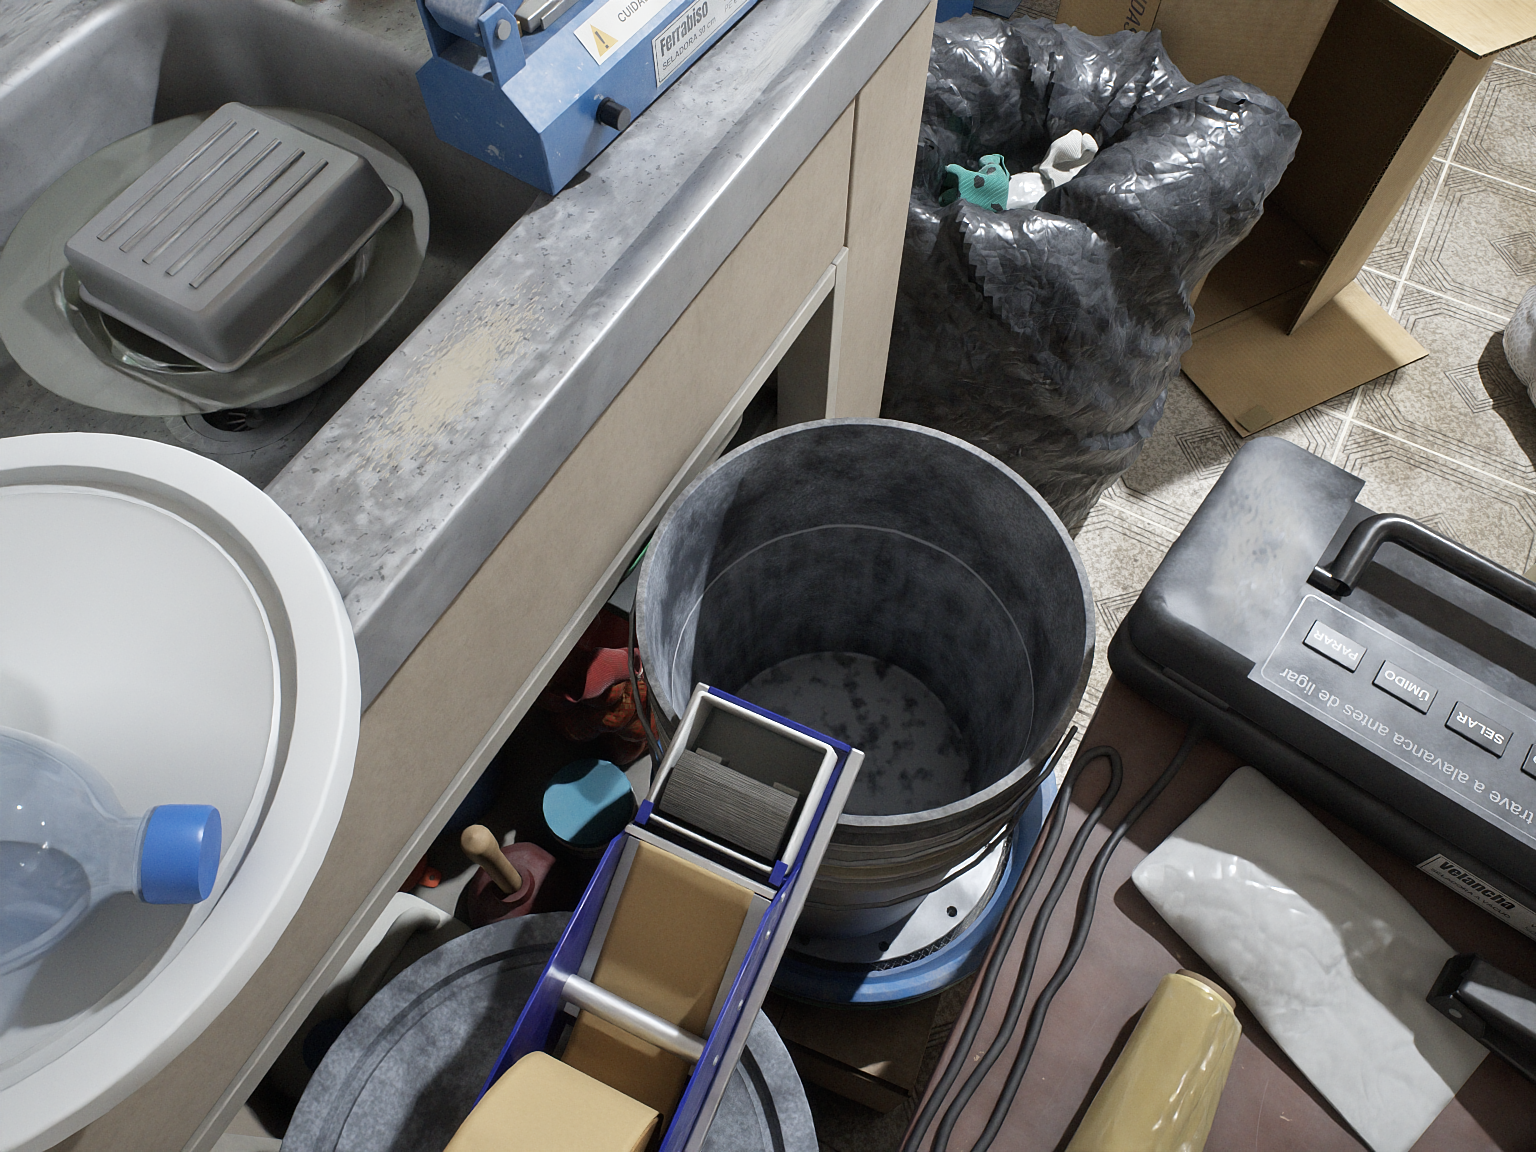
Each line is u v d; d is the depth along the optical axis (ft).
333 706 1.408
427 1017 2.181
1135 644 2.133
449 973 2.202
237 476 1.594
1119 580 5.192
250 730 1.420
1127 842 2.104
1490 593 2.053
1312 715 1.936
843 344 3.296
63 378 2.394
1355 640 2.007
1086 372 4.046
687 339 2.260
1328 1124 1.869
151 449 1.622
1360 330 5.901
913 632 3.268
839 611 3.293
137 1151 1.743
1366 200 5.095
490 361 1.792
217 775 1.390
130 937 1.292
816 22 2.221
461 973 2.215
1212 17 4.176
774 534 2.882
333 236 2.130
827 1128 4.068
